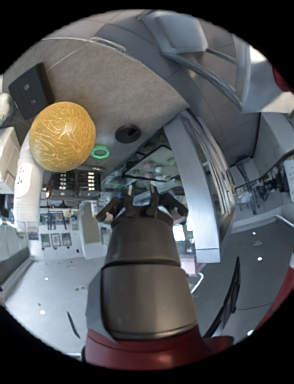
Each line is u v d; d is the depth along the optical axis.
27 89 0.057
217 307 0.710
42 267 2.684
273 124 0.611
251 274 0.940
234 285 0.562
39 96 0.090
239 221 3.551
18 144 0.168
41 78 0.060
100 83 0.141
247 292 0.612
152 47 0.355
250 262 1.298
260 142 1.398
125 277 0.055
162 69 0.593
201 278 1.454
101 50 0.069
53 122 0.113
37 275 1.891
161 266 0.062
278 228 1.514
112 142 0.337
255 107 0.147
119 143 0.350
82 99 0.164
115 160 0.449
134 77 0.143
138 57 0.458
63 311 0.825
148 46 0.345
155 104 0.221
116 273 0.059
